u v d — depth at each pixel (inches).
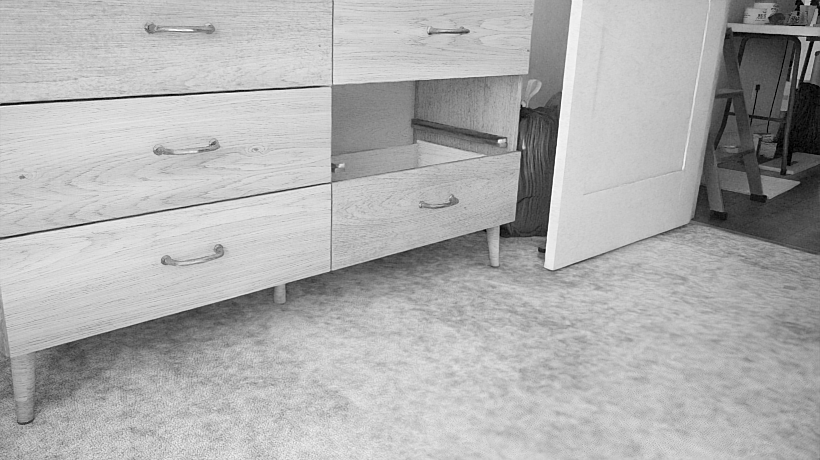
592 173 85.36
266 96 56.51
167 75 50.54
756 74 169.68
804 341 69.70
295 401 55.54
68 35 45.43
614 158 87.87
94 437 50.00
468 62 71.55
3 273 46.32
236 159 56.07
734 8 152.94
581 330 70.02
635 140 90.17
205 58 52.19
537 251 92.34
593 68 79.54
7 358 60.13
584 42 77.18
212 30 50.40
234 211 57.13
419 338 66.89
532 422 54.07
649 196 95.82
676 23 89.69
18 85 44.17
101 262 50.64
